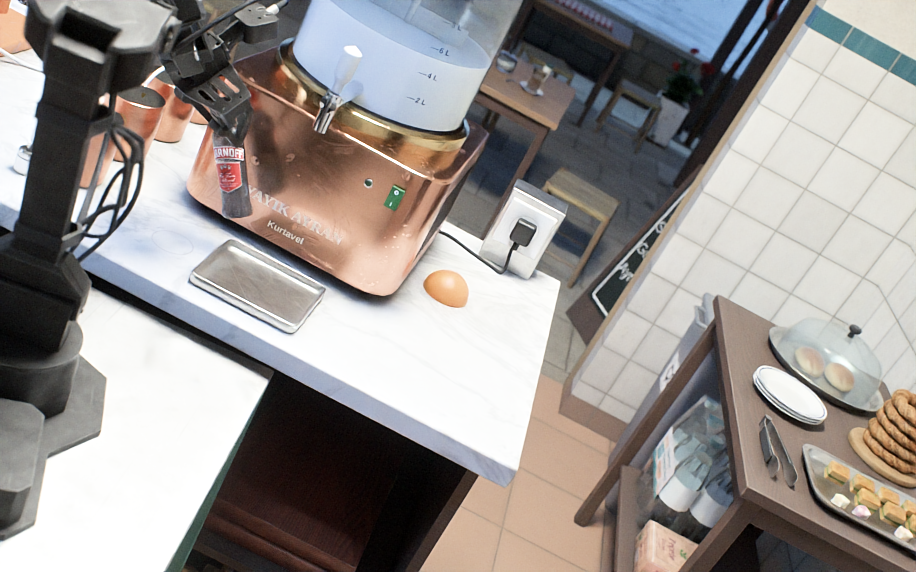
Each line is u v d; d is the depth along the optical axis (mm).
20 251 867
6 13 1552
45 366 910
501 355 1405
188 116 1475
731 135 2850
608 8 7887
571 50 8059
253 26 1122
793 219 2822
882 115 2665
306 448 1583
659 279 2967
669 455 2419
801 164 2755
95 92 739
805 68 2650
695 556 1794
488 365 1363
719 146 2933
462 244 1659
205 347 1185
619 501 2486
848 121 2687
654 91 8081
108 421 1005
